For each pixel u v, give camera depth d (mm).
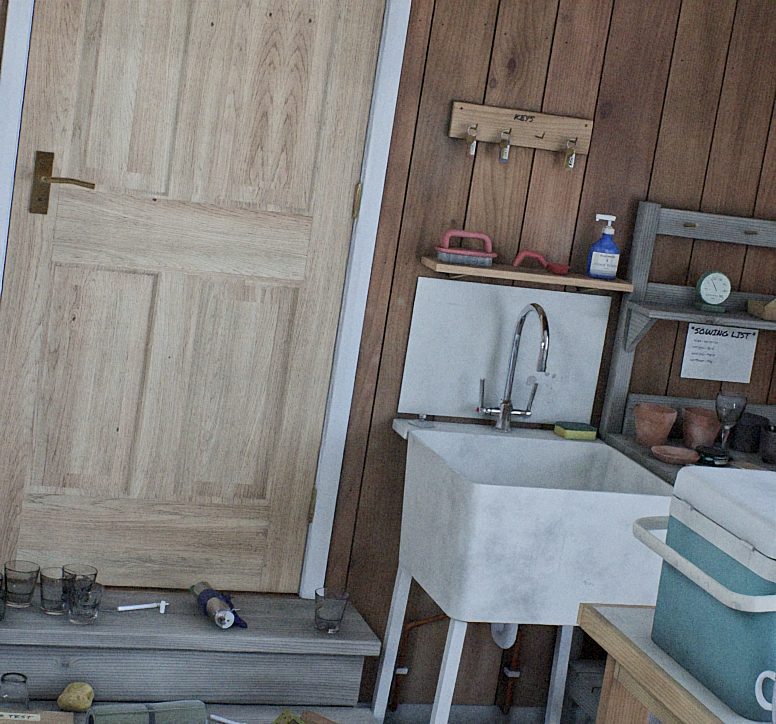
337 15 4259
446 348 4512
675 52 4535
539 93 4448
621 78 4506
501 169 4460
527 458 4516
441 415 4547
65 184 4149
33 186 4119
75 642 4064
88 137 4142
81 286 4211
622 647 3057
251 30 4204
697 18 4533
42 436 4265
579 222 4555
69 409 4265
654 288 4596
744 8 4567
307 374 4423
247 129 4251
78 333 4233
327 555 4526
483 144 4432
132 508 4361
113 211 4192
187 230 4255
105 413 4294
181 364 4321
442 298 4480
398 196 4394
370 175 4348
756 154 4666
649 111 4548
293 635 4251
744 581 2790
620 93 4513
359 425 4492
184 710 4001
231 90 4226
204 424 4375
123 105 4150
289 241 4337
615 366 4622
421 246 4441
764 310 4573
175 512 4396
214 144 4231
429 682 4707
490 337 4542
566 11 4423
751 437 4619
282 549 4502
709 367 4755
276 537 4491
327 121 4301
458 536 4013
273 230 4319
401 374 4498
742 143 4647
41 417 4256
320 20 4249
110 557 4371
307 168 4322
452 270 4344
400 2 4277
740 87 4611
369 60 4300
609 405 4635
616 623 3151
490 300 4520
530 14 4397
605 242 4502
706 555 2914
